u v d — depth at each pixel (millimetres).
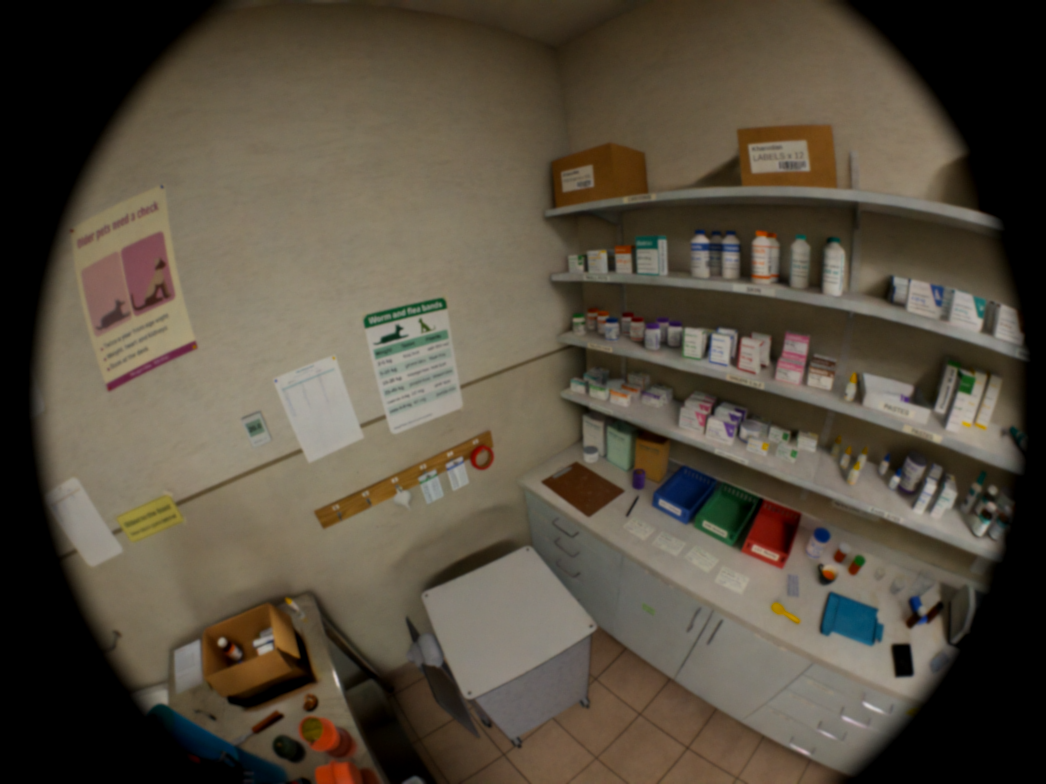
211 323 656
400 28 684
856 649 499
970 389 349
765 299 923
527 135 1137
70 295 312
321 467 967
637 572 1121
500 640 850
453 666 770
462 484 1319
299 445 906
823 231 692
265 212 677
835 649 535
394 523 1196
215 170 536
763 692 740
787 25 436
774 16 444
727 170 849
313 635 802
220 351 690
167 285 538
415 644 842
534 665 766
